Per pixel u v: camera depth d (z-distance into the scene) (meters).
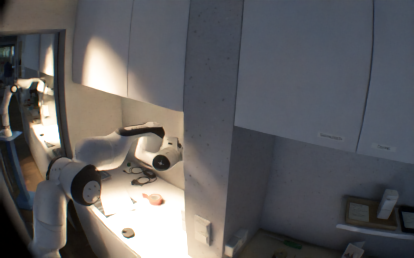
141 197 1.356
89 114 1.498
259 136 0.908
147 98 0.867
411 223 0.663
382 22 0.426
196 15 0.690
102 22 1.000
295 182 1.099
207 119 0.727
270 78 0.601
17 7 0.777
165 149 0.875
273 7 0.563
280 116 0.603
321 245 1.058
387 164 0.843
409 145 0.428
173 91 0.786
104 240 1.131
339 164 0.971
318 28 0.514
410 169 0.779
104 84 1.042
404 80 0.420
